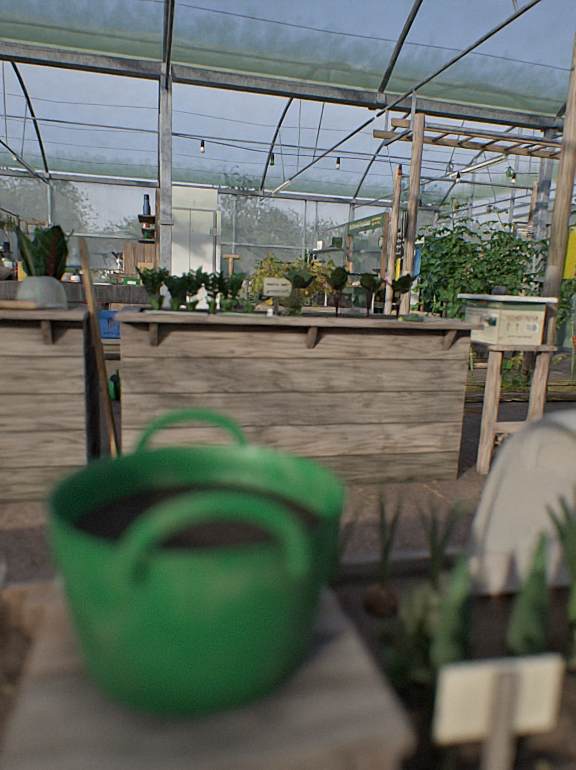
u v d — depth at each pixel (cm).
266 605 49.4
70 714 51.7
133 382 205.6
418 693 84.1
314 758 49.2
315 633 65.3
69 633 63.4
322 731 51.0
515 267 428.7
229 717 52.2
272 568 48.4
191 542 59.3
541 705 62.0
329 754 49.5
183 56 467.7
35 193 1509.9
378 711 53.7
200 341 208.7
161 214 488.7
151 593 46.4
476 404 418.6
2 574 84.5
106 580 47.3
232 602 47.6
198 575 46.0
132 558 44.6
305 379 221.8
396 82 512.2
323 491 68.2
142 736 49.6
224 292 244.6
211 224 713.3
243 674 51.4
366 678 58.2
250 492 74.3
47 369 197.4
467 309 275.6
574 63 250.2
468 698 59.9
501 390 450.6
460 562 72.6
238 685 51.6
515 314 251.6
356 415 230.3
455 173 751.0
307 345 218.3
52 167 987.4
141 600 46.8
